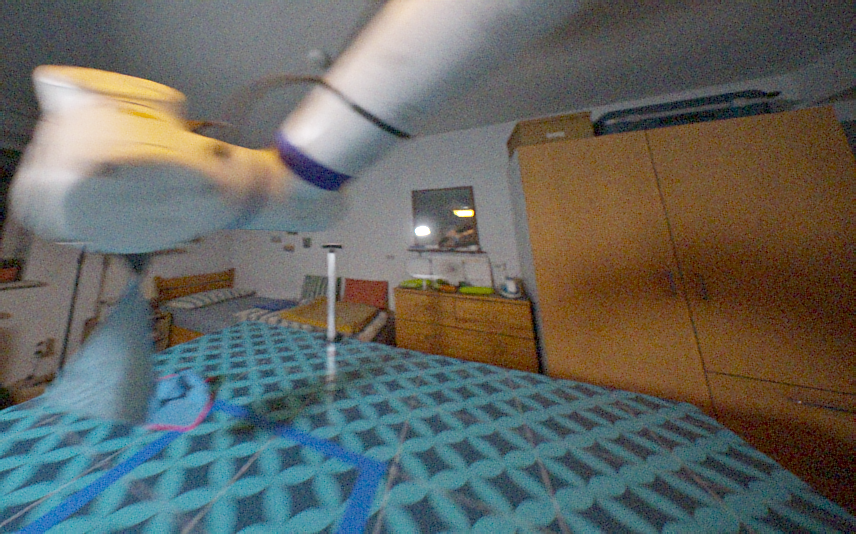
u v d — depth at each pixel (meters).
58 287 1.943
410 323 1.792
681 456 0.458
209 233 3.099
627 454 0.461
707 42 1.255
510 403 0.603
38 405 0.577
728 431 0.520
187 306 2.318
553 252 1.399
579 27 1.176
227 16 1.138
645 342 1.190
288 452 0.457
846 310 0.969
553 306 1.362
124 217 0.153
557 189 1.437
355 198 2.657
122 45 1.316
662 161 1.263
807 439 0.962
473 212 2.105
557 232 1.406
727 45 1.273
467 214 2.131
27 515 0.349
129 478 0.404
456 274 2.049
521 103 1.826
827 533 0.338
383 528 0.338
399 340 1.807
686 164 1.224
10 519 0.344
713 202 1.165
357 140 0.196
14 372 1.727
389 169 2.535
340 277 2.553
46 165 0.137
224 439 0.485
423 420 0.542
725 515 0.359
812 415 0.965
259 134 2.415
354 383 0.680
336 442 0.481
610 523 0.347
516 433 0.508
